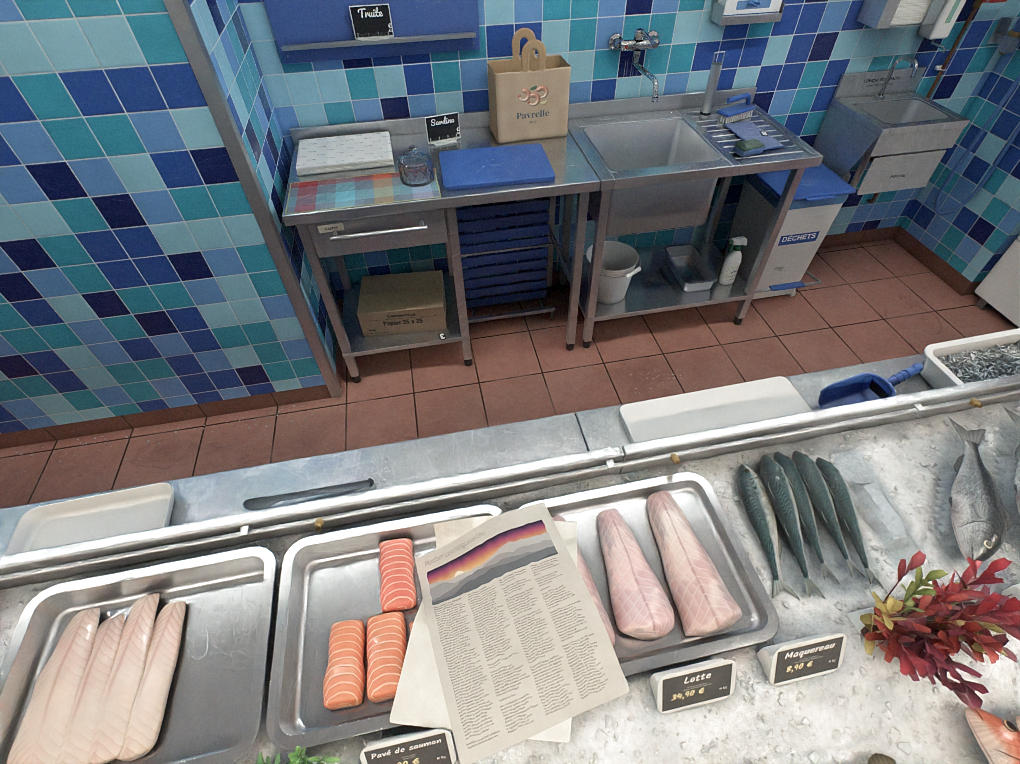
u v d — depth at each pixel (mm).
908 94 2443
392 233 1831
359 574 771
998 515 767
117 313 1850
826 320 2690
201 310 1909
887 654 674
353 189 1847
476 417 2288
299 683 676
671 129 2266
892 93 2452
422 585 752
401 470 1050
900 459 898
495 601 709
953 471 866
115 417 2197
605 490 839
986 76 2511
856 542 779
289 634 688
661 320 2701
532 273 2592
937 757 647
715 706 656
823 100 2432
